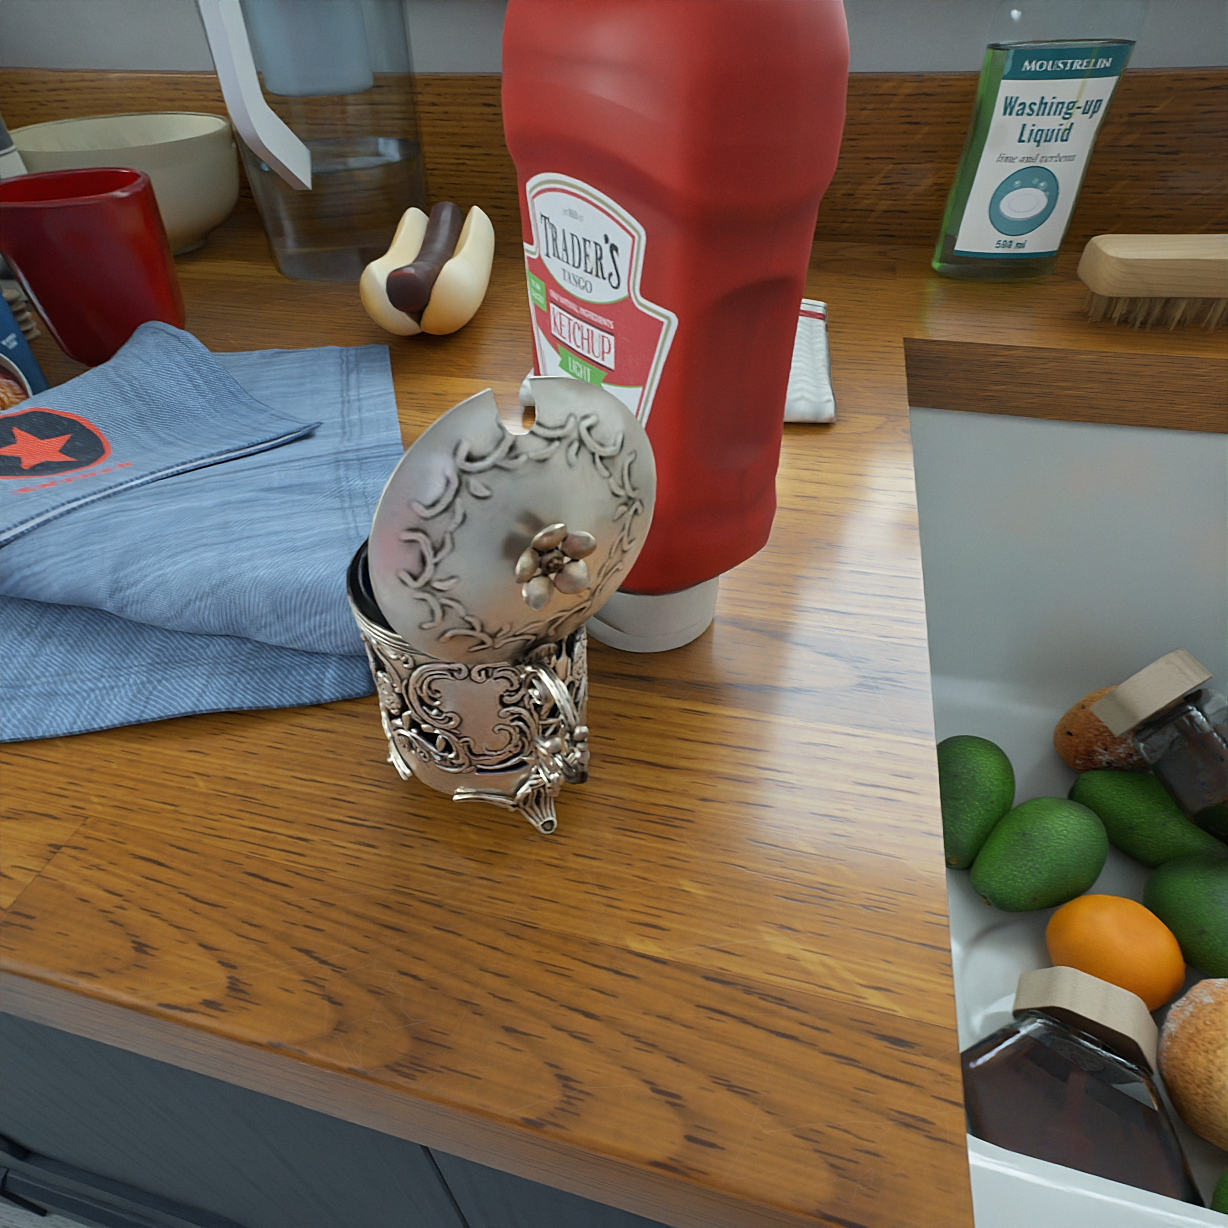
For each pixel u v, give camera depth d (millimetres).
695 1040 162
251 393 394
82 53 649
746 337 176
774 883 188
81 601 260
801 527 300
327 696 235
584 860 195
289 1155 421
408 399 395
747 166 146
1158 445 448
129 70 641
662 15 135
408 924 183
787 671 242
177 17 612
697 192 147
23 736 227
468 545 126
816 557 286
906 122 518
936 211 546
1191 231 517
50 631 262
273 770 219
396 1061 161
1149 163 500
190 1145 486
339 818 206
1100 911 409
